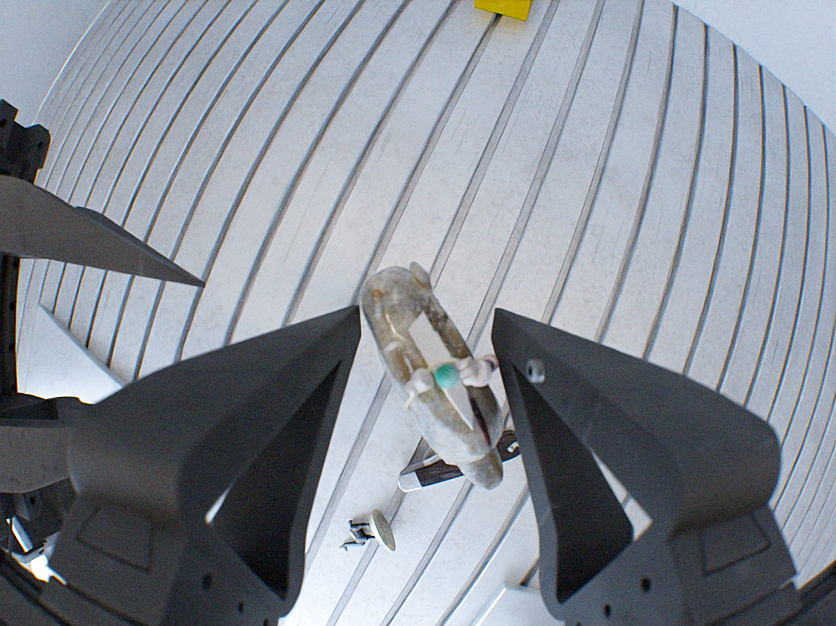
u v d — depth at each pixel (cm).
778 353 30.3
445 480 31.0
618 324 32.0
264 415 5.1
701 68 32.1
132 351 35.2
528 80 33.5
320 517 33.1
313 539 33.5
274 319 34.1
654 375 5.4
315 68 36.2
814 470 28.7
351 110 34.5
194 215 35.3
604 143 33.9
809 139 30.5
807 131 30.8
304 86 36.3
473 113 33.7
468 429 8.6
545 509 6.7
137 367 35.6
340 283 33.8
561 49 33.4
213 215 35.1
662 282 31.8
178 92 36.4
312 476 7.3
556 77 33.3
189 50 37.0
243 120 35.4
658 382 5.1
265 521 6.1
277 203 34.6
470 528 32.1
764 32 26.0
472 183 34.6
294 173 34.7
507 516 32.0
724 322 31.1
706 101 32.1
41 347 35.2
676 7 35.6
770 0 20.5
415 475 31.1
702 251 31.6
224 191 35.1
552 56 33.4
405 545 32.4
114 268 7.2
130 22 38.7
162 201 36.4
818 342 29.7
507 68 33.7
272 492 6.6
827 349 29.4
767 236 30.9
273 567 5.8
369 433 33.2
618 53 33.0
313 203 34.3
